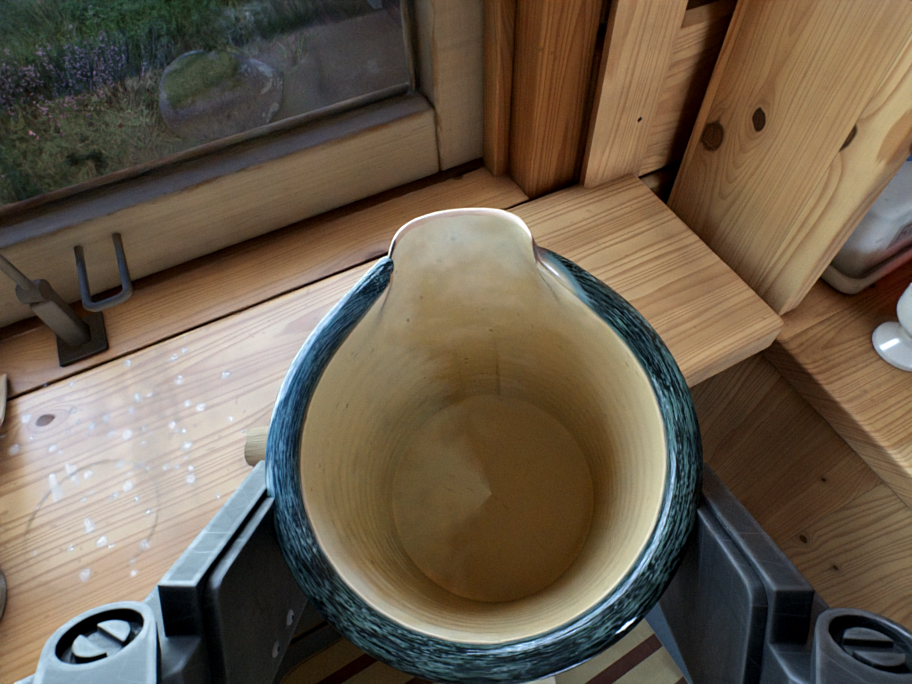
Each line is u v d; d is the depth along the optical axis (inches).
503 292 5.08
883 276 17.00
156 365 13.55
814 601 3.27
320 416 4.47
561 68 13.68
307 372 4.25
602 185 16.81
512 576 6.74
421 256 4.75
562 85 14.09
